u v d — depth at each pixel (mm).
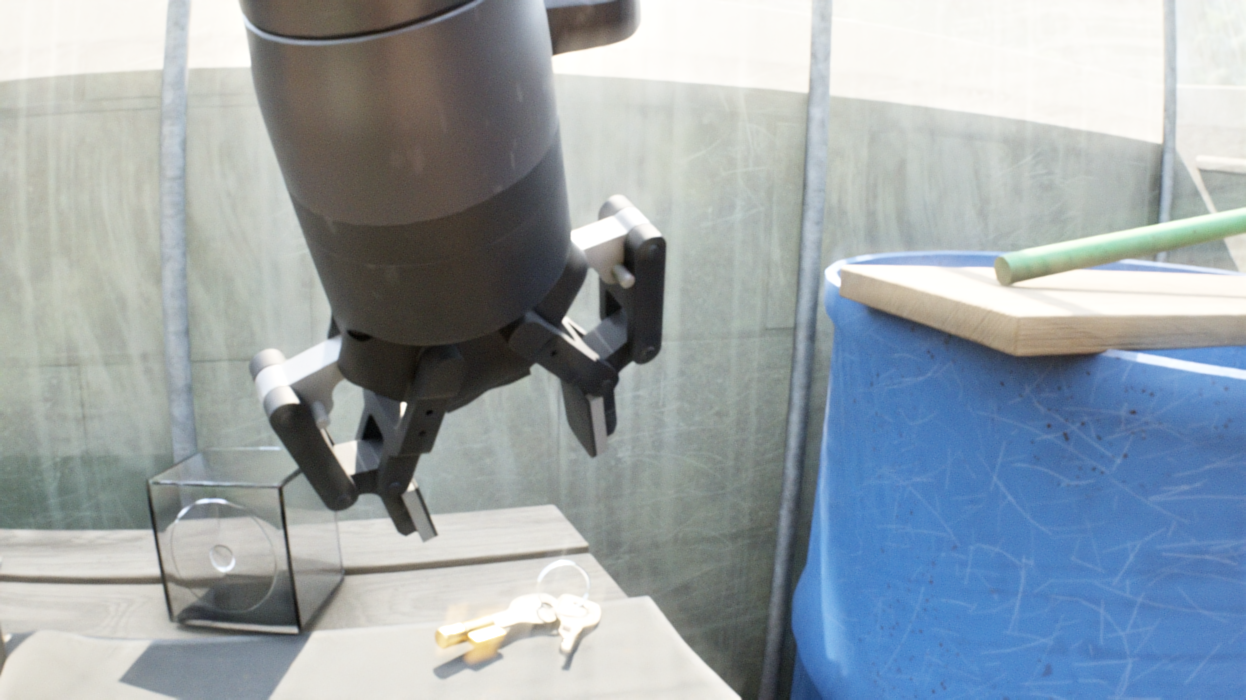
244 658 397
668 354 839
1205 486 307
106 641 386
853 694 471
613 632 455
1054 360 348
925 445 423
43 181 617
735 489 890
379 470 303
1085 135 993
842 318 498
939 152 914
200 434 698
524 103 211
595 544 845
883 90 877
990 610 383
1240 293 427
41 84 602
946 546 409
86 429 660
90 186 633
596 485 835
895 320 435
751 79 823
